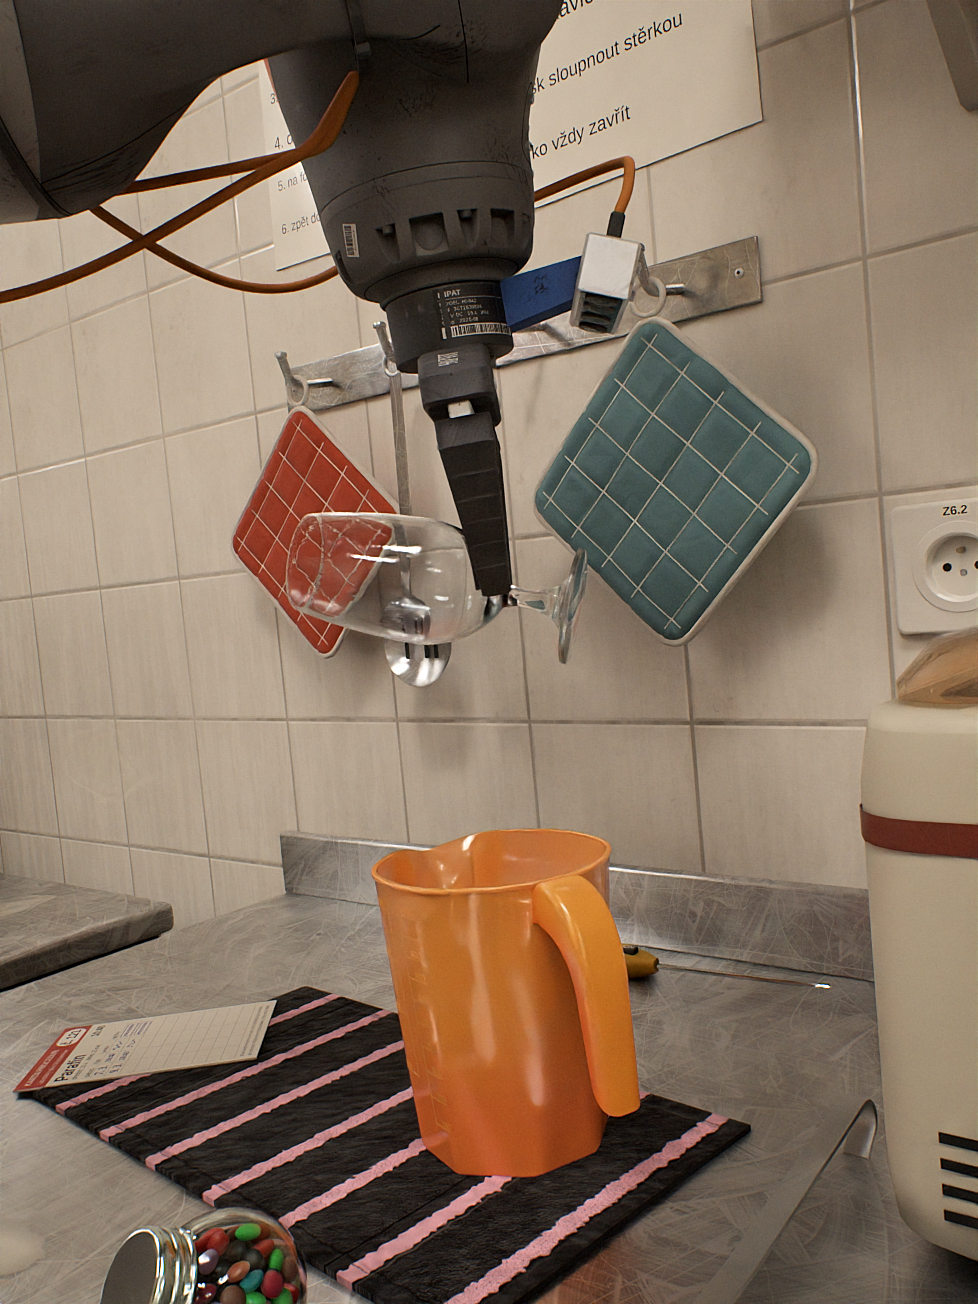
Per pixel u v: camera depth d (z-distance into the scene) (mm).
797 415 760
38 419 1340
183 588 1200
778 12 739
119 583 1272
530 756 933
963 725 406
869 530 738
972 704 434
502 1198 522
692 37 776
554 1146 540
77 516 1310
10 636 1434
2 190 442
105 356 1243
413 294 524
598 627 877
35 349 1328
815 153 734
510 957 521
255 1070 691
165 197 1149
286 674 1112
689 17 776
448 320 522
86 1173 589
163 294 1168
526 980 524
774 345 765
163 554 1216
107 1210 551
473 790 976
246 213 1077
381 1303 456
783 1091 610
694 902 829
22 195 449
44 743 1410
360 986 833
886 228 711
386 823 1047
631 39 804
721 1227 490
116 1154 607
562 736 910
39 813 1436
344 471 969
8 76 410
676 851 855
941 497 707
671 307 805
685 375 749
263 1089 663
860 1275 450
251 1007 797
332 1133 601
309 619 1014
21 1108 676
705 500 750
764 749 801
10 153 424
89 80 424
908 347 710
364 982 840
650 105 801
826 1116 525
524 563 915
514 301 537
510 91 507
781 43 740
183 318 1152
